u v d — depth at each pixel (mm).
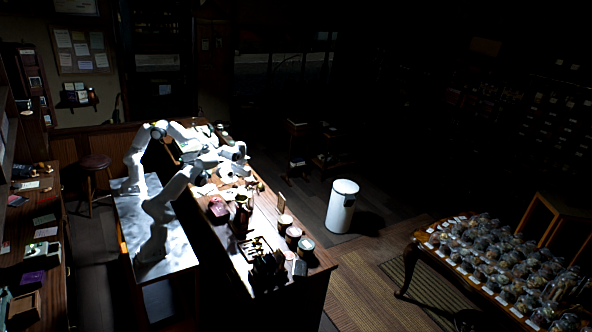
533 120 4321
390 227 4408
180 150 3485
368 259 3862
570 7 4079
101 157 3871
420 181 5538
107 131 4038
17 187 2865
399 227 4428
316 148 6182
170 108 5692
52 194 2857
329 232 4200
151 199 2232
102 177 4256
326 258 2514
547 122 4204
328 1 6427
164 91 5434
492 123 4776
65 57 4609
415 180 5549
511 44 4620
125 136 4170
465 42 5117
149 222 2631
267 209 2946
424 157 5568
